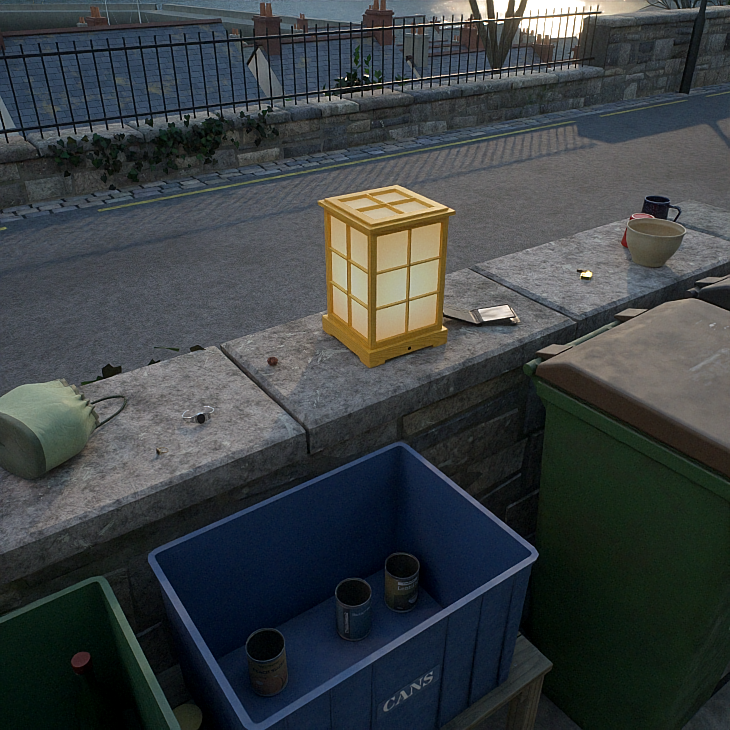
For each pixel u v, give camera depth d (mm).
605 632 1603
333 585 1527
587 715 1779
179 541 1225
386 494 1504
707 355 1418
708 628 1413
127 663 1149
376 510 1507
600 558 1525
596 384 1343
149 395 1456
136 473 1244
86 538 1171
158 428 1357
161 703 964
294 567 1427
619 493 1410
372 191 1576
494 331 1700
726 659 1763
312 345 1639
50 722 1219
